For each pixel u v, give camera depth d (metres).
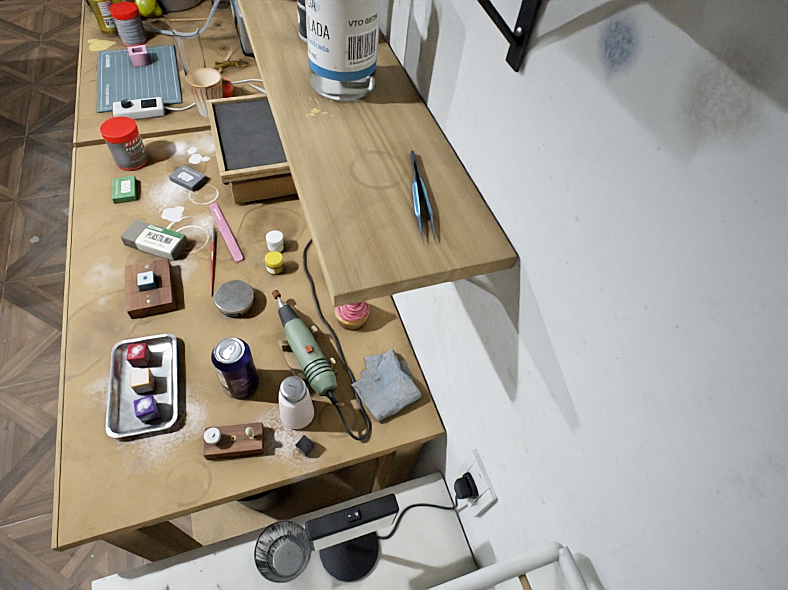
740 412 0.284
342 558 0.799
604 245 0.365
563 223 0.407
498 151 0.481
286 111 0.589
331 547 0.809
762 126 0.238
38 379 1.713
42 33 3.009
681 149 0.285
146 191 1.100
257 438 0.773
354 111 0.600
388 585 0.791
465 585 0.437
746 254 0.261
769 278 0.251
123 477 0.744
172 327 0.902
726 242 0.270
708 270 0.285
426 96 0.620
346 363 0.886
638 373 0.359
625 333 0.363
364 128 0.581
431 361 0.831
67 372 0.836
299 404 0.747
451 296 0.682
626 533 0.412
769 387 0.264
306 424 0.803
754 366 0.269
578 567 0.501
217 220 1.059
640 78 0.302
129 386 0.828
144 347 0.837
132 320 0.905
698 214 0.283
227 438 0.769
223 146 1.059
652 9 0.283
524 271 0.482
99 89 1.301
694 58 0.265
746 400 0.279
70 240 1.002
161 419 0.799
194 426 0.798
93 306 0.916
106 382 0.831
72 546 0.699
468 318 0.641
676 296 0.311
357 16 0.525
